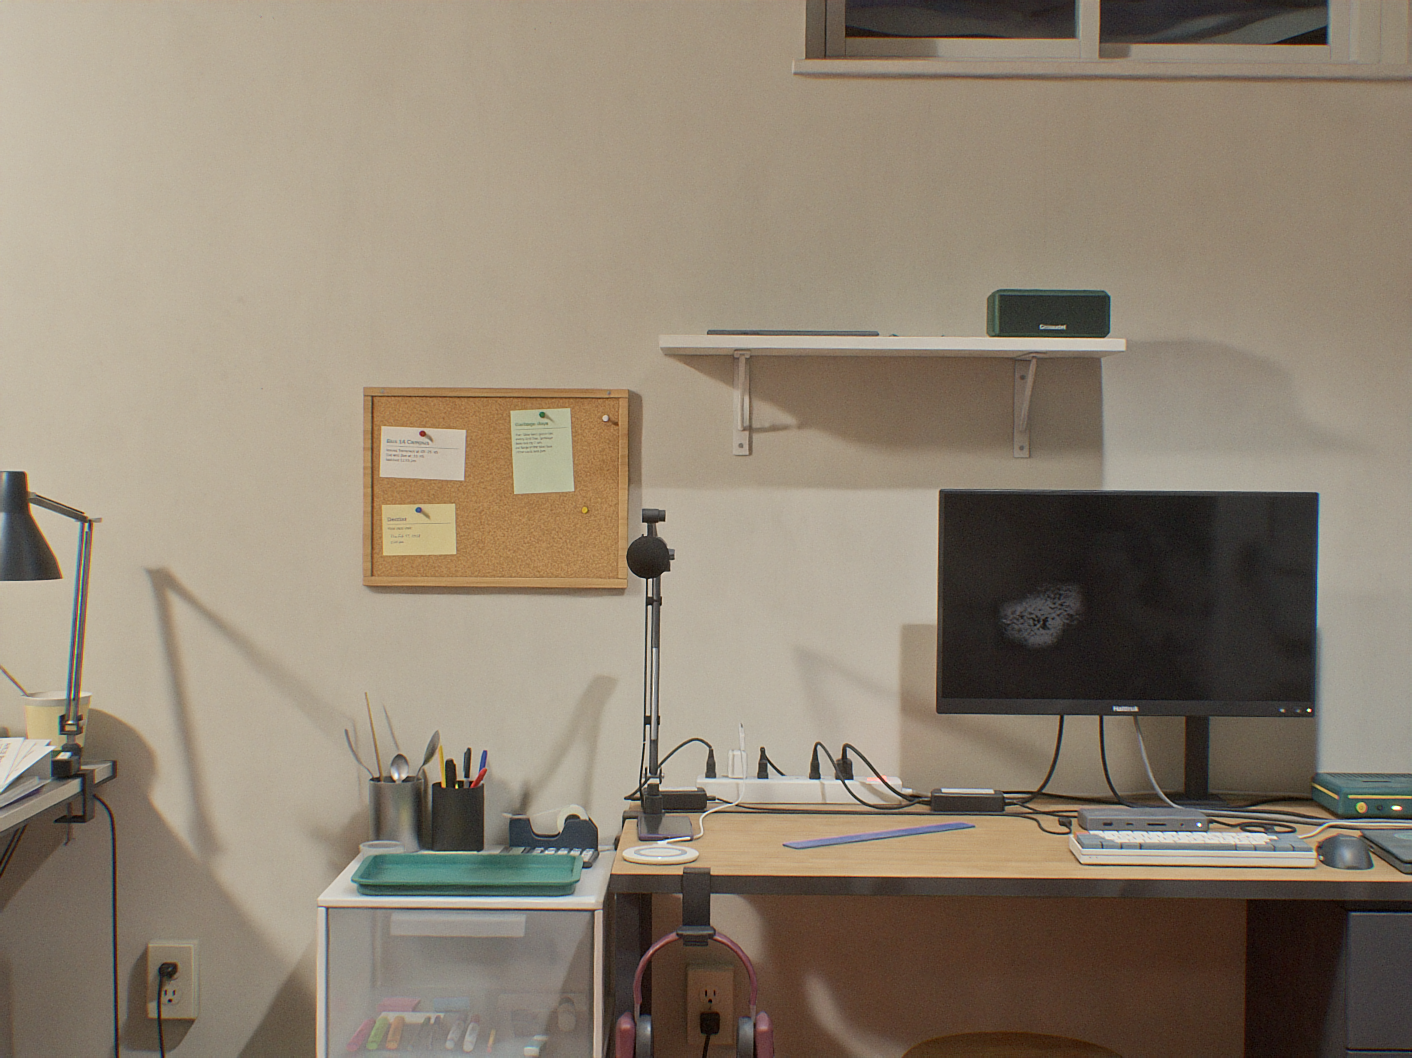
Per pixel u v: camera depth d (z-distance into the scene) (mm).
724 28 3171
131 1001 3230
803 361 3188
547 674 3208
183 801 3218
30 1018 3232
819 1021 3224
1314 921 2727
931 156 3176
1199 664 3016
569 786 3214
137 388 3196
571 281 3186
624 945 2607
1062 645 3016
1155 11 3947
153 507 3203
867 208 3179
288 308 3190
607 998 3155
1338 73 3148
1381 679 3200
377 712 3212
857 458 3193
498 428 3183
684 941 2519
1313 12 3440
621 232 3183
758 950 3221
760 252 3183
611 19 3172
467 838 3121
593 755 3212
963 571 3013
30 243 3189
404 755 3189
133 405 3197
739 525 3198
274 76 3178
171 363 3195
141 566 3206
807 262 3183
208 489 3201
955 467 3193
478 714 3211
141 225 3187
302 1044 3231
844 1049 3226
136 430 3199
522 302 3188
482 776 3128
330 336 3192
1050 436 3190
